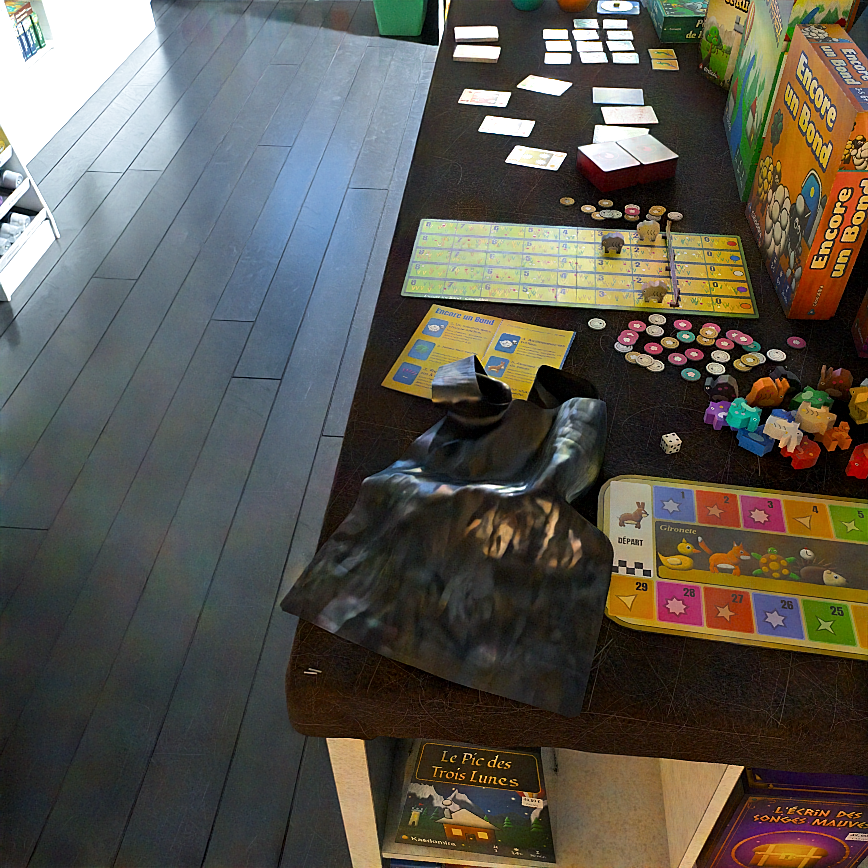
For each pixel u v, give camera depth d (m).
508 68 1.684
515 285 1.138
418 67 4.671
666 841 1.009
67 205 3.609
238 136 4.074
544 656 0.728
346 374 2.790
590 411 0.850
